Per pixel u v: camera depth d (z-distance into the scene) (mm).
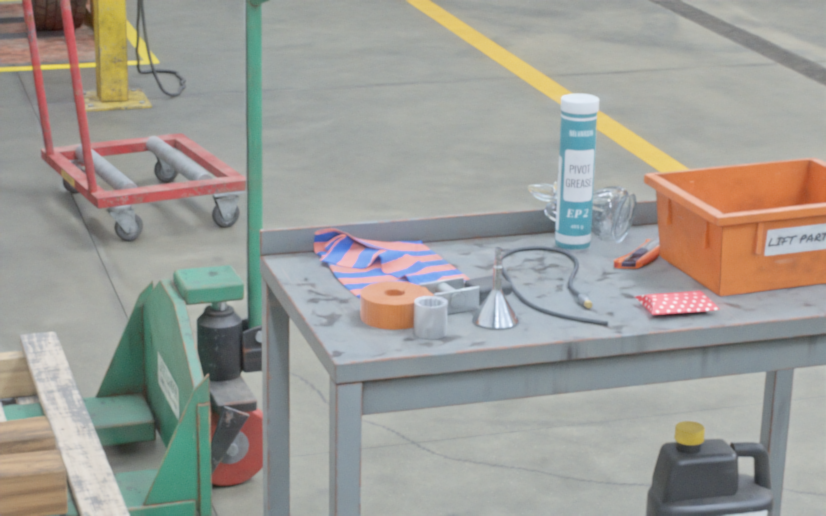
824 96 6871
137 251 5080
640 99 6769
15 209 5406
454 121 6427
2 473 3280
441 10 8182
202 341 3683
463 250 2843
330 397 2456
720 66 7289
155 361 3831
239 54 7313
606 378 2557
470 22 7962
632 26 7955
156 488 3479
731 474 2836
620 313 2602
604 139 6248
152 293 3796
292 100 6653
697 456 2825
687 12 8265
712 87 6964
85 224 5297
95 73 6976
